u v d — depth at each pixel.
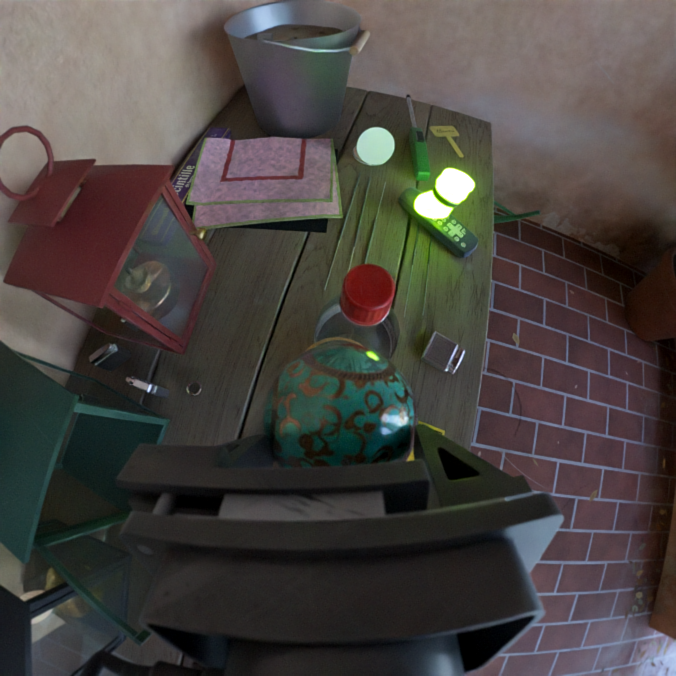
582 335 1.291
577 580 0.947
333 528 0.062
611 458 1.114
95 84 0.291
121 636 0.280
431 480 0.103
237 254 0.483
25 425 0.181
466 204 0.533
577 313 1.325
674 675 0.707
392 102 0.625
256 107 0.513
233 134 0.574
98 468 0.359
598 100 0.779
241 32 0.428
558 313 1.320
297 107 0.488
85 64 0.260
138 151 0.432
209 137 0.550
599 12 0.515
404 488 0.073
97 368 0.418
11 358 0.209
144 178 0.263
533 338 1.275
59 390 0.206
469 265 0.492
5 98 0.187
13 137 0.218
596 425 1.161
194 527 0.062
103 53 0.276
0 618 0.130
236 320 0.449
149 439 0.377
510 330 1.282
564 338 1.282
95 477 0.355
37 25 0.174
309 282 0.471
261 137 0.571
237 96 0.622
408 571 0.054
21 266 0.230
